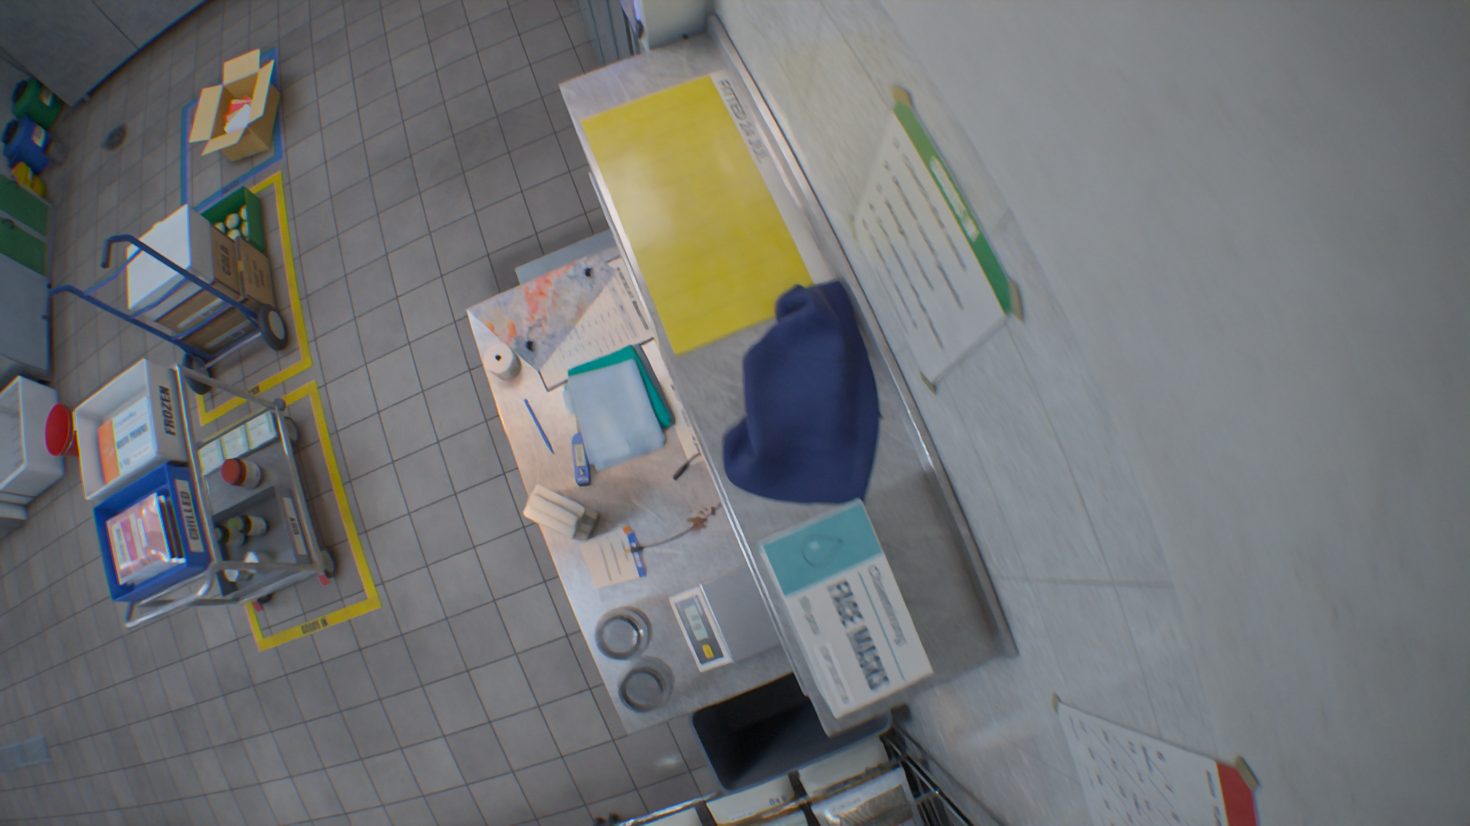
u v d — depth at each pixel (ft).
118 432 5.620
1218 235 1.028
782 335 3.180
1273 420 1.036
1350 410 0.830
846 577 2.667
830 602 2.650
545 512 4.867
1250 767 1.296
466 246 9.004
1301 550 1.029
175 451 5.571
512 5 9.771
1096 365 1.601
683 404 4.188
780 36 2.720
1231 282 1.039
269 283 8.807
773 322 3.253
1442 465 0.640
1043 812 3.162
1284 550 1.082
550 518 4.901
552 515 4.860
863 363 3.209
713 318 3.245
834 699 2.581
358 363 8.717
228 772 7.617
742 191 3.360
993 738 3.708
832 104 2.547
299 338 8.780
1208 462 1.275
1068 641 2.297
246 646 7.994
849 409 3.132
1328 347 0.847
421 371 8.698
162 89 9.735
